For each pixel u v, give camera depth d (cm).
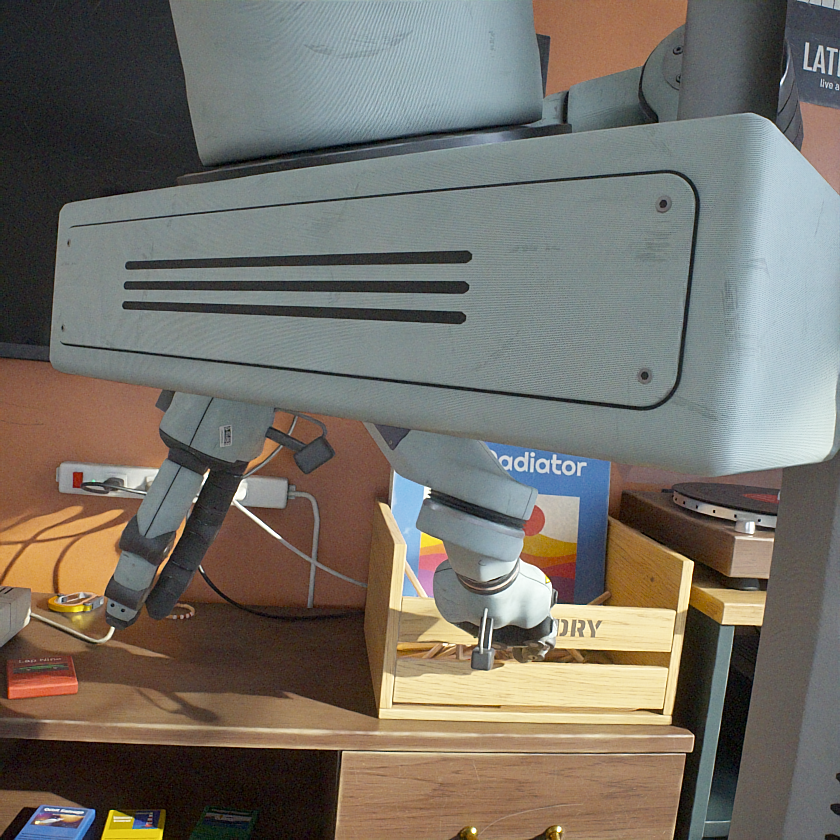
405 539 108.6
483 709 89.0
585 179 18.5
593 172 18.4
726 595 91.8
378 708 87.1
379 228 22.6
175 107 110.2
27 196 108.2
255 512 124.2
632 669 90.4
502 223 19.9
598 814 88.9
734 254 16.4
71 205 35.3
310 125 27.2
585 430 18.6
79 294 34.1
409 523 108.9
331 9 25.9
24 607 99.7
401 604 86.0
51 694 83.4
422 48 26.6
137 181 110.3
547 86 125.4
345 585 127.5
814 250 19.5
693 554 100.1
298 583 126.3
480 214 20.3
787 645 27.2
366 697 92.2
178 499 51.8
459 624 77.2
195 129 31.2
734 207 16.4
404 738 84.0
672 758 89.7
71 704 82.1
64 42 107.1
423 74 26.9
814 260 19.6
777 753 27.1
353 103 26.8
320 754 118.8
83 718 79.4
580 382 18.5
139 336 30.8
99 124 108.9
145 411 120.3
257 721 83.1
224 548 123.9
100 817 97.3
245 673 95.6
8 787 101.3
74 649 97.0
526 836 87.7
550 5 124.4
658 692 91.1
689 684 94.6
